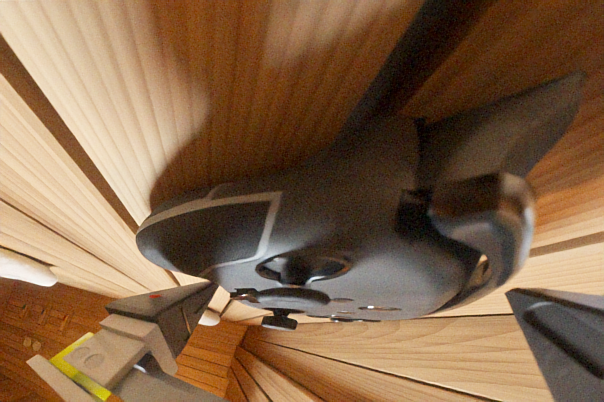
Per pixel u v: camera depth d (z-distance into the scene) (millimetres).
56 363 70
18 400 1521
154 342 57
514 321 141
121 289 556
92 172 89
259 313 429
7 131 68
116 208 113
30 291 2000
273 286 68
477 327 159
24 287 2052
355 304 67
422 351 193
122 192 89
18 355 1863
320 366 344
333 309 81
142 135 58
